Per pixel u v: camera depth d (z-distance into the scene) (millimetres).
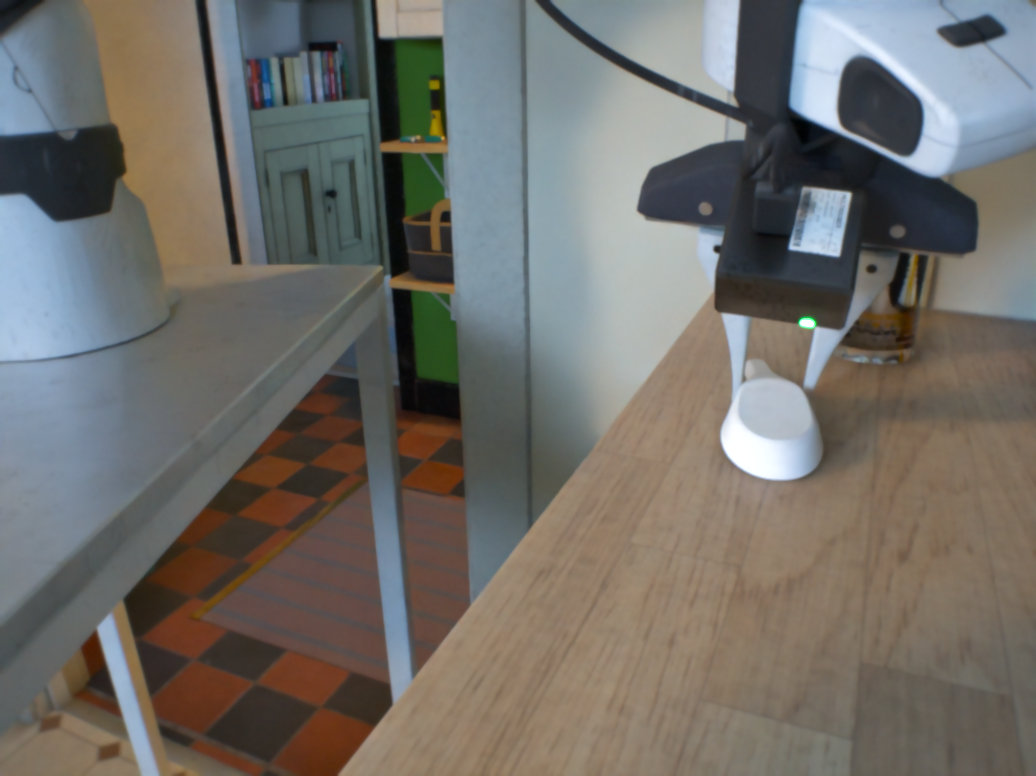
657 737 213
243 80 2718
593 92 606
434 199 2335
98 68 517
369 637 1602
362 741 1358
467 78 623
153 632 1624
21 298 503
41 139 481
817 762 204
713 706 223
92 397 453
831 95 240
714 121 578
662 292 641
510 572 284
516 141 636
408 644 862
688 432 386
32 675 286
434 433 2476
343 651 1564
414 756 209
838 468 349
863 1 228
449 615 1663
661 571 283
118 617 910
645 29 574
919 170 223
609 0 576
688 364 469
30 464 377
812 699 224
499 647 248
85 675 1485
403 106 2267
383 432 764
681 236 618
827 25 229
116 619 906
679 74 576
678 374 455
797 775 200
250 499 2121
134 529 349
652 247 631
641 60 583
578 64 602
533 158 644
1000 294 536
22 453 388
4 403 447
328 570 1815
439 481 2197
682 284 632
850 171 287
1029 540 294
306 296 637
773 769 202
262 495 2142
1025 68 217
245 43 3122
